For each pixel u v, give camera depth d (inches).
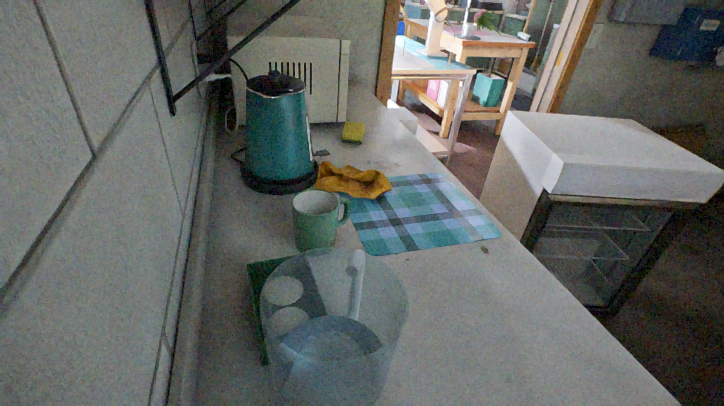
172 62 22.04
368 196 30.82
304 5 54.77
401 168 36.49
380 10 58.21
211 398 16.31
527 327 21.05
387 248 25.87
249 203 29.26
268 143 28.59
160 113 17.73
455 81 123.94
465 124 150.50
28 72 7.21
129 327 11.08
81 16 9.91
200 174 27.91
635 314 69.81
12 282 6.15
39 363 6.65
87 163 9.38
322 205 25.53
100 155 10.23
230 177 32.40
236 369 17.53
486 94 137.99
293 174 30.45
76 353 7.94
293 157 29.75
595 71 77.32
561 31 73.48
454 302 22.21
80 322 8.24
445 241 27.08
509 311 21.96
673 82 85.65
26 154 6.89
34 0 7.69
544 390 17.89
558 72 75.66
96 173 9.86
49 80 7.96
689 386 57.87
